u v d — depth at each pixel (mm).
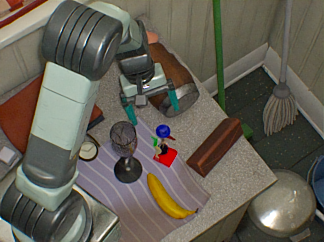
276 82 2653
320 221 2349
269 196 2039
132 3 1648
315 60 2298
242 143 1559
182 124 1580
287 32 2069
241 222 2213
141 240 1448
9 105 1532
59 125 924
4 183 1254
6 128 1515
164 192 1464
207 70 2403
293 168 2493
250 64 2624
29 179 992
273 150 2526
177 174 1520
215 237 2072
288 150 2527
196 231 1460
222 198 1496
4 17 1048
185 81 1498
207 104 1605
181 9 1851
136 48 1133
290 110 2465
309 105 2515
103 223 1221
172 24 1895
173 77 1491
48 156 959
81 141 991
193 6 1883
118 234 1330
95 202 1240
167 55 1537
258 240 2151
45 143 948
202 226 1466
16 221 1049
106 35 835
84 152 1540
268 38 2537
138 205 1485
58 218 1028
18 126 1524
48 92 900
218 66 1985
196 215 1476
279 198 2035
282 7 2297
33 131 946
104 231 1214
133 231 1458
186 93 1485
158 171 1523
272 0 2232
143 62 1216
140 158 1537
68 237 1126
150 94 1288
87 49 835
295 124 2578
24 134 1515
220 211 1482
